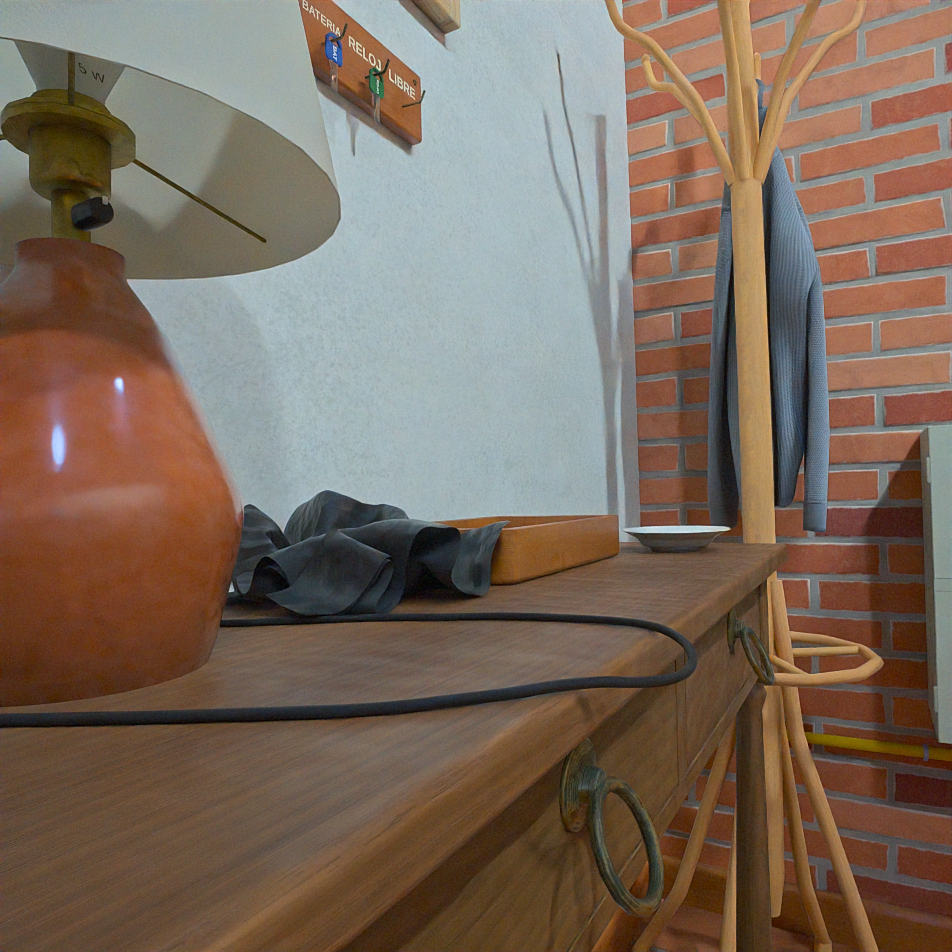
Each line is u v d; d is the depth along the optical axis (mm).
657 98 1527
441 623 398
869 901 1317
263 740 212
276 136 390
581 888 324
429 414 829
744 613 732
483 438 941
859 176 1334
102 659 260
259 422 599
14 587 242
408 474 788
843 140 1348
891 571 1307
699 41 1483
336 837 151
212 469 297
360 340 721
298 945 133
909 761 1291
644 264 1542
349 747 204
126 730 224
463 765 192
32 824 158
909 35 1290
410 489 790
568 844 312
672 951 1330
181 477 278
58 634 250
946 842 1260
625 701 308
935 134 1271
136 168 416
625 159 1542
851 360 1341
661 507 1526
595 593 496
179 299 533
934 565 1084
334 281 689
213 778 183
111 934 117
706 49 1475
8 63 377
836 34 1138
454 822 182
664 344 1523
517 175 1059
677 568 634
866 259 1327
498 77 1015
